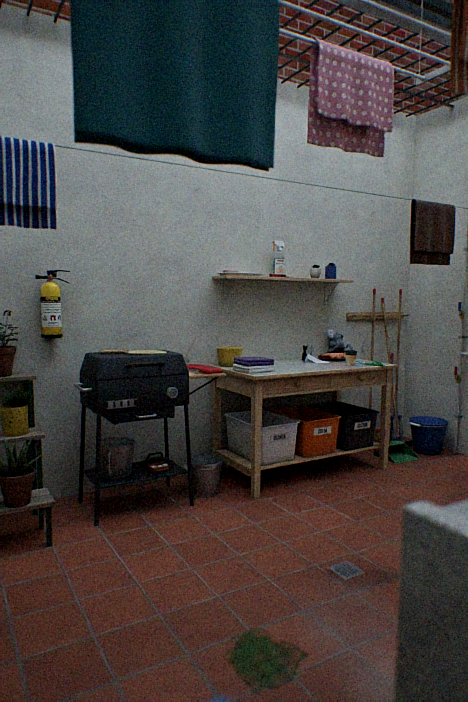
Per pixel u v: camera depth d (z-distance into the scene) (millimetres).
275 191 3648
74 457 3111
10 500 2373
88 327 3077
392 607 1996
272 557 2380
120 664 1673
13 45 2732
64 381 3037
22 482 2362
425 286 4271
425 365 4309
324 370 3236
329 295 3926
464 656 697
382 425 3617
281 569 2274
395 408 4197
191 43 1380
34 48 2784
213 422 3508
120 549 2447
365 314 4174
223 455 3412
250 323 3651
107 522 2744
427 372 4295
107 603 2010
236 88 1467
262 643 1780
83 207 2995
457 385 3988
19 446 2945
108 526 2695
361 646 1769
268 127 1554
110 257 3103
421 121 4227
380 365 3474
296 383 3160
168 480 3270
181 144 1385
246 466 3165
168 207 3257
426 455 3990
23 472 2428
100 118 1284
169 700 1524
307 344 3928
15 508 2380
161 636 1814
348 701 1525
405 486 3313
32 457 2795
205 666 1667
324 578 2203
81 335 3061
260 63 1505
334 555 2403
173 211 3277
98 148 3005
